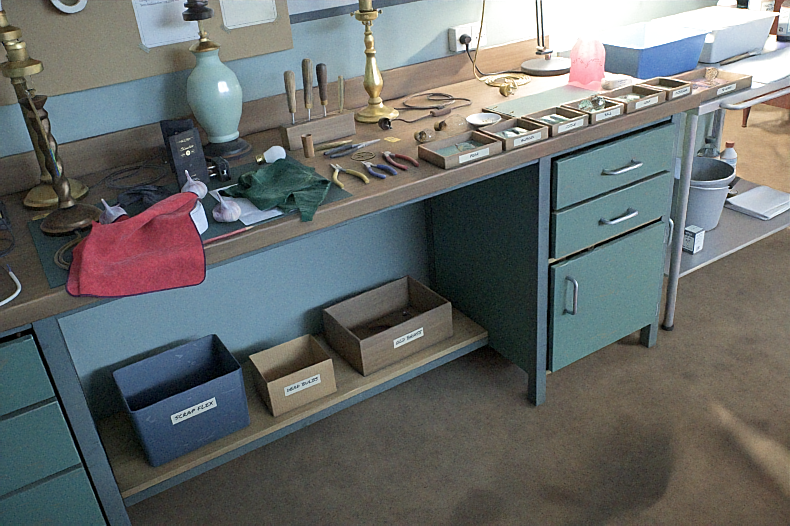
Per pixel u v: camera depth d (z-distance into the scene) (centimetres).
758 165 371.2
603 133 183.0
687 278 277.8
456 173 162.2
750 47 253.4
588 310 211.4
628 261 212.9
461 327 232.5
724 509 178.6
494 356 243.5
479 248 219.1
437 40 221.5
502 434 209.3
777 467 189.2
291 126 180.8
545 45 242.6
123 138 181.0
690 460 194.0
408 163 167.3
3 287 128.4
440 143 171.7
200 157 163.1
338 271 234.1
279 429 198.9
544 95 203.3
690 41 233.6
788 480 185.0
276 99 198.8
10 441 132.7
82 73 169.9
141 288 131.3
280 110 200.6
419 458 203.5
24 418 132.5
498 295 218.1
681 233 230.7
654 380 225.1
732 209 280.2
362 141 184.8
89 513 147.3
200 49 169.4
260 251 148.5
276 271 221.6
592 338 217.6
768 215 269.7
